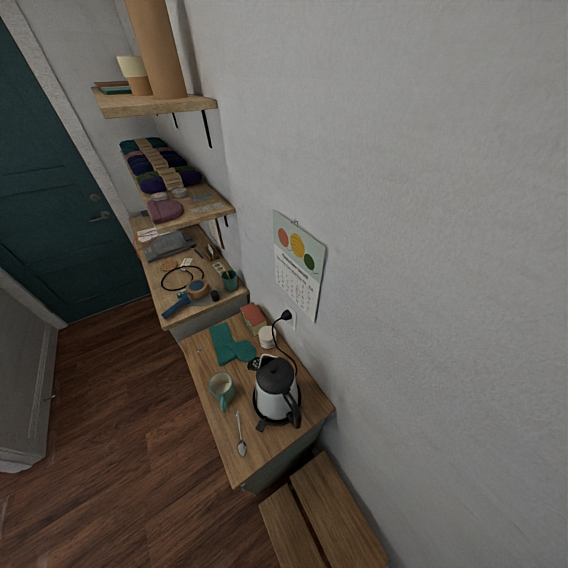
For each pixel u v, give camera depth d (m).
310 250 0.528
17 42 1.158
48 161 1.486
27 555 1.142
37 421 1.496
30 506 1.271
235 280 1.170
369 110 0.293
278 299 0.875
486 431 0.332
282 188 0.541
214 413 0.799
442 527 0.530
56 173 1.528
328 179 0.402
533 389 0.259
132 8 0.548
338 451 0.989
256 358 0.947
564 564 0.310
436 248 0.289
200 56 0.632
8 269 1.692
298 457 1.201
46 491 1.315
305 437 0.890
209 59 0.595
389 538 0.871
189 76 0.755
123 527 1.206
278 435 0.748
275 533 1.030
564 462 0.261
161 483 1.332
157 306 1.140
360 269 0.423
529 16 0.166
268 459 0.703
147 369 1.841
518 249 0.222
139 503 1.272
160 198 0.915
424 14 0.213
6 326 1.616
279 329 1.022
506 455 0.320
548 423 0.260
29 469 1.390
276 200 0.588
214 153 0.841
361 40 0.268
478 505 0.404
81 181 1.619
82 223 1.780
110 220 1.855
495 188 0.219
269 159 0.539
